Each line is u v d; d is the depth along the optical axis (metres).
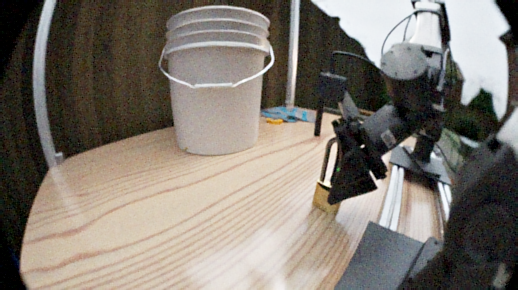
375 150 0.192
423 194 0.301
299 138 0.610
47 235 0.109
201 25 0.306
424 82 0.120
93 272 0.113
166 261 0.169
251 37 0.366
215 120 0.412
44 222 0.125
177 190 0.307
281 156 0.468
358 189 0.230
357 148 0.196
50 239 0.108
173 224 0.229
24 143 0.203
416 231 0.209
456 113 5.206
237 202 0.291
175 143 0.523
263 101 1.260
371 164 0.214
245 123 0.459
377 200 0.297
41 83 0.188
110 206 0.232
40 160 0.293
